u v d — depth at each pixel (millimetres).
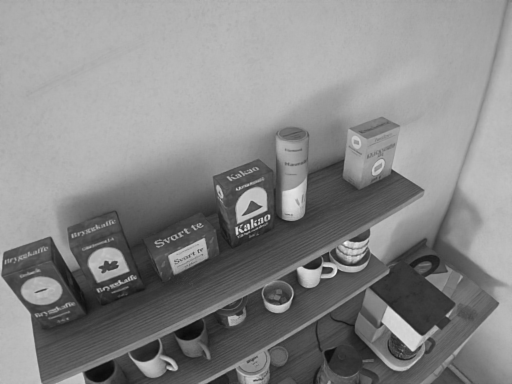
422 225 1621
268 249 746
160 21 555
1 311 659
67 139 573
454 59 1068
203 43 617
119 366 748
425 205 1517
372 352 1306
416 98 1056
